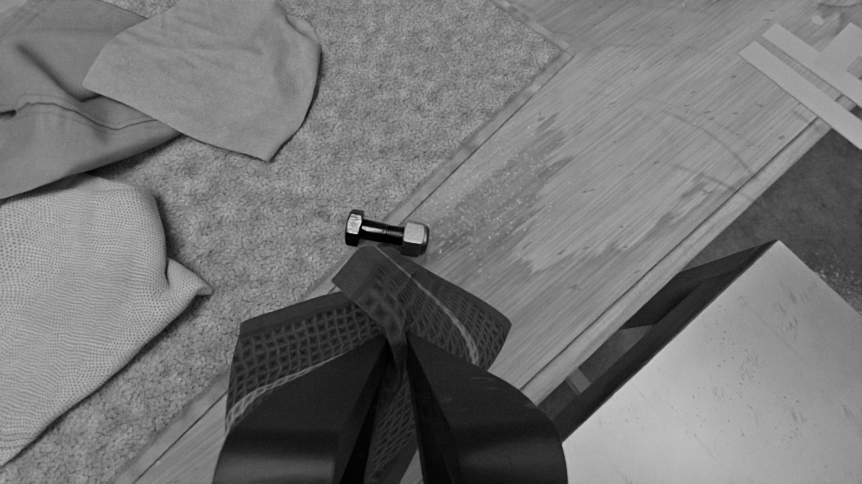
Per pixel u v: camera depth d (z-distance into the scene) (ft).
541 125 0.972
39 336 0.720
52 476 0.684
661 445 0.855
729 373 0.909
